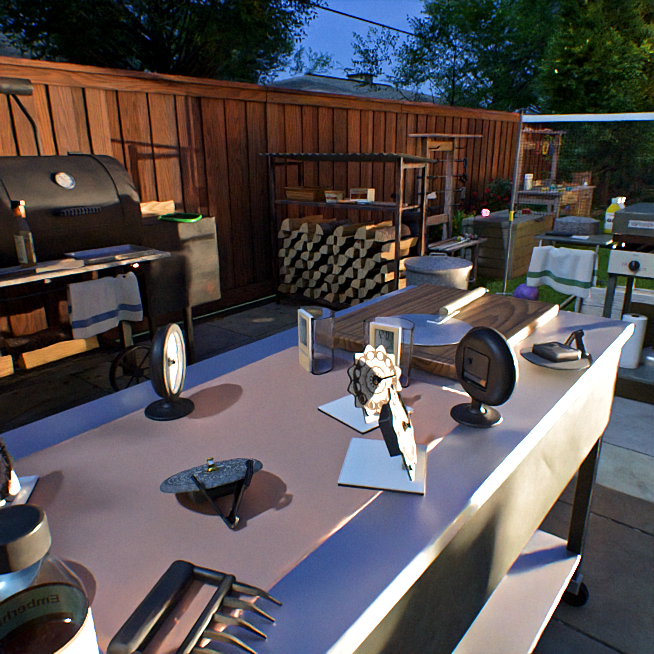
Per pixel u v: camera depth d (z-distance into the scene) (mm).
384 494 702
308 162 5232
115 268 2851
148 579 566
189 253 3202
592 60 8597
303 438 839
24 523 345
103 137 3640
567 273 2881
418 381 1041
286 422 889
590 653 1491
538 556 1573
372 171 6072
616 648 1508
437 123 6941
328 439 836
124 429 871
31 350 2904
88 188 2659
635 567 1793
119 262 2473
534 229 5881
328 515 663
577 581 1606
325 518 657
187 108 4092
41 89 3306
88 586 558
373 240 4018
